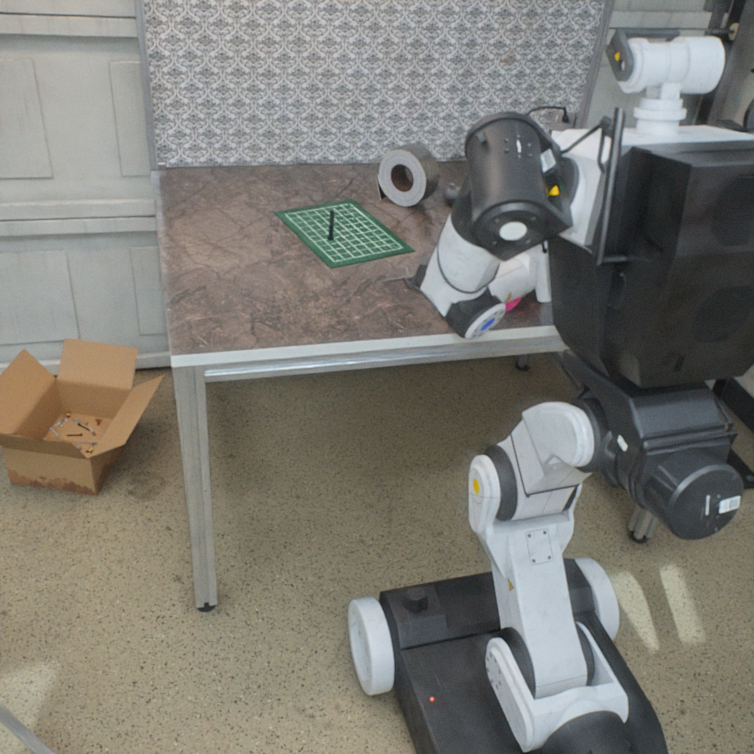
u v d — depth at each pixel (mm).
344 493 2279
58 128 2183
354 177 2197
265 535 2132
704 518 1052
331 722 1726
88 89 2144
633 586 2091
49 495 2188
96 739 1660
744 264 935
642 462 1058
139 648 1834
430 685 1623
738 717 1815
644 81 1004
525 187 932
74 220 2308
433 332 1602
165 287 1660
